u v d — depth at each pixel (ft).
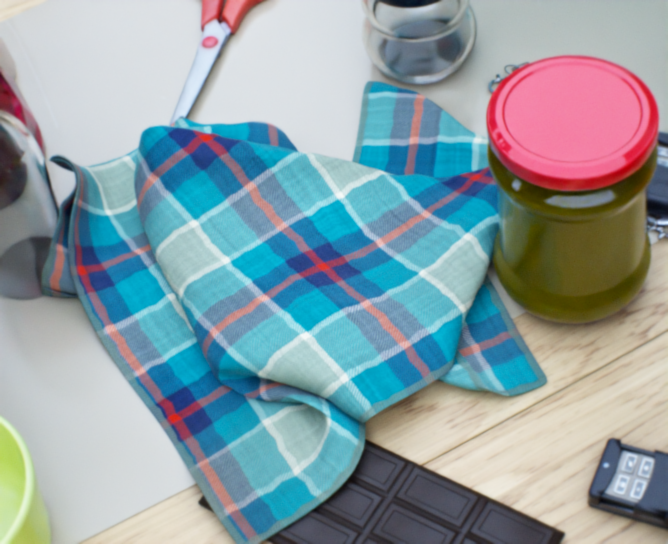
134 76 3.091
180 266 2.625
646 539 2.247
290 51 3.074
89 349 2.635
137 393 2.553
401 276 2.568
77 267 2.664
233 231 2.668
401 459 2.383
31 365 2.628
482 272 2.559
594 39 2.979
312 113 2.946
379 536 2.293
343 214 2.685
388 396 2.397
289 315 2.491
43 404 2.569
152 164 2.715
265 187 2.701
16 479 2.423
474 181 2.712
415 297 2.518
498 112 2.301
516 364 2.489
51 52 3.181
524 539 2.256
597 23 3.009
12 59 3.143
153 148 2.715
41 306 2.715
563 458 2.363
